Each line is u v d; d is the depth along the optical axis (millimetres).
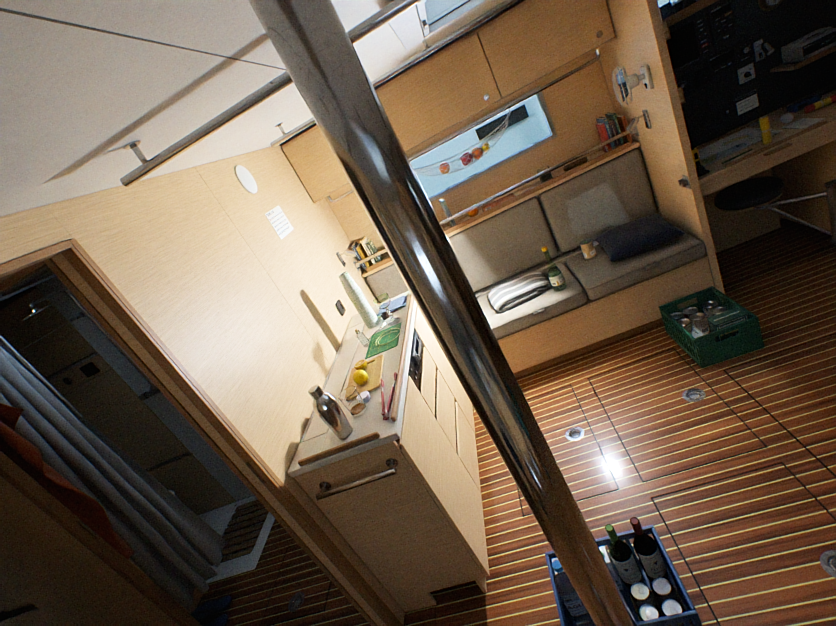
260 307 1837
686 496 1760
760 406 1935
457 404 2427
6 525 1696
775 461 1712
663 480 1861
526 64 2470
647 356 2527
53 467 1915
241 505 3229
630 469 1976
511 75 2498
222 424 1378
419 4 1049
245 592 2468
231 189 2005
